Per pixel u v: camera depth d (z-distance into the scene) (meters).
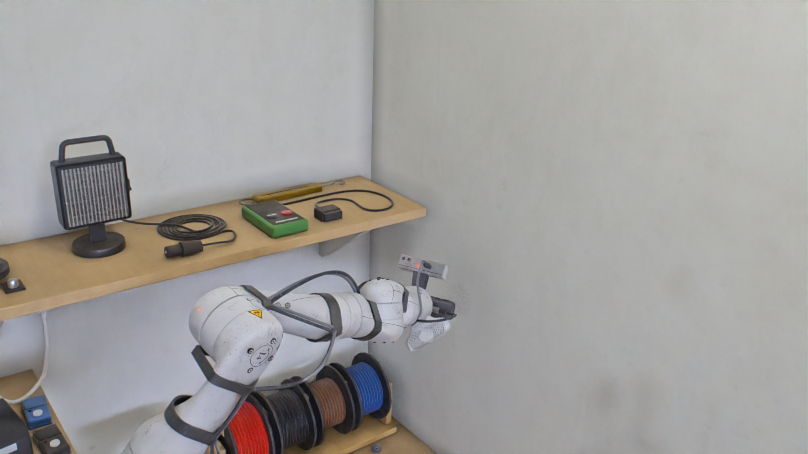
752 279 1.014
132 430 1.546
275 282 1.645
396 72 1.554
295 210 1.472
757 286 1.011
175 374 1.566
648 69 1.076
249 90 1.457
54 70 1.233
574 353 1.311
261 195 1.503
